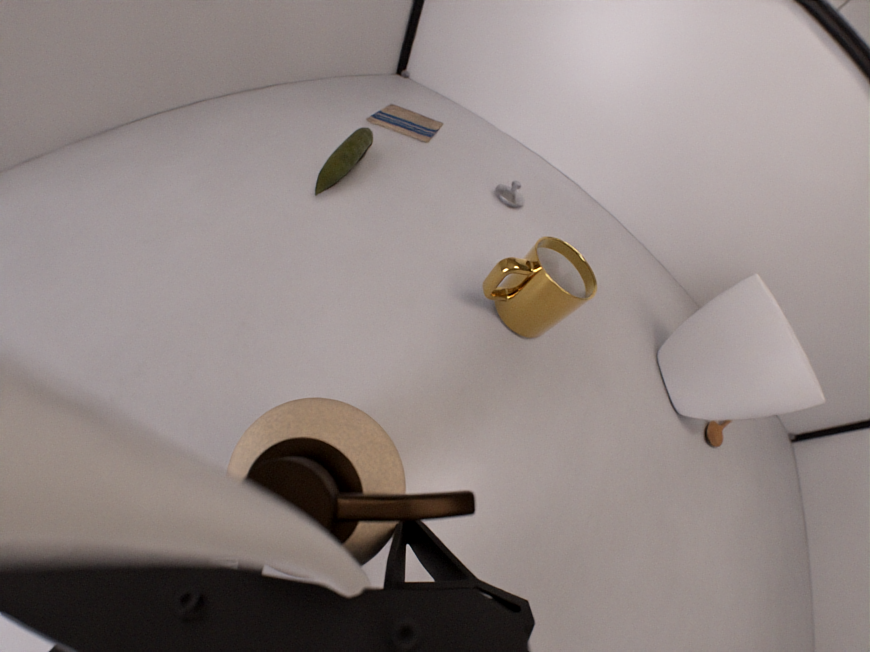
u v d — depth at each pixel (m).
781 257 0.404
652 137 0.445
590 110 0.482
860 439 0.397
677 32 0.288
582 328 0.357
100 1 0.128
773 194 0.353
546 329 0.291
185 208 0.231
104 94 0.197
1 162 0.139
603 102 0.455
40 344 0.124
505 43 0.463
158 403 0.156
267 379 0.198
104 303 0.162
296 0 0.299
